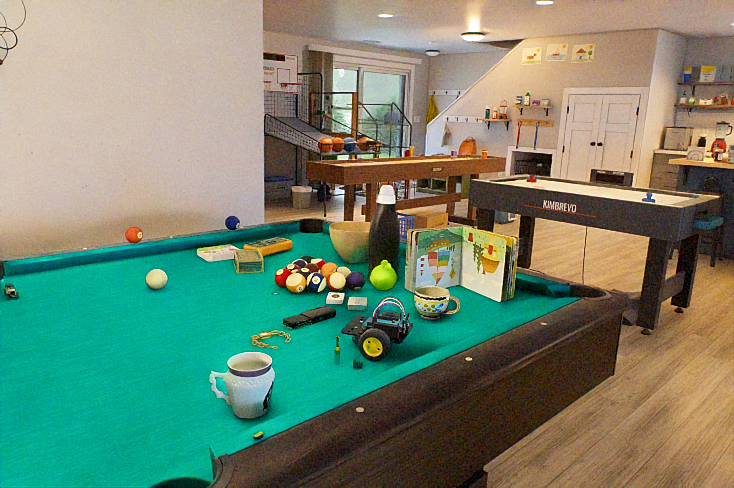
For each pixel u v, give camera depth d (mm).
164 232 3052
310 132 7917
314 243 2149
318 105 8589
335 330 1303
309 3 5779
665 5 5267
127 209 2888
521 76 7920
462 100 8702
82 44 2600
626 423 2350
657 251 3211
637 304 3634
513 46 9092
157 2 2800
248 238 2162
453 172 5678
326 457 778
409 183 7617
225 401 971
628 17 5939
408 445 923
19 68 2445
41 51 2491
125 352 1149
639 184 7052
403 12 6106
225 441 787
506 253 1532
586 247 5573
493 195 3907
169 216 3055
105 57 2679
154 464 794
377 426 852
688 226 3190
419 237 1546
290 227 2278
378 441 842
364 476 857
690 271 3646
